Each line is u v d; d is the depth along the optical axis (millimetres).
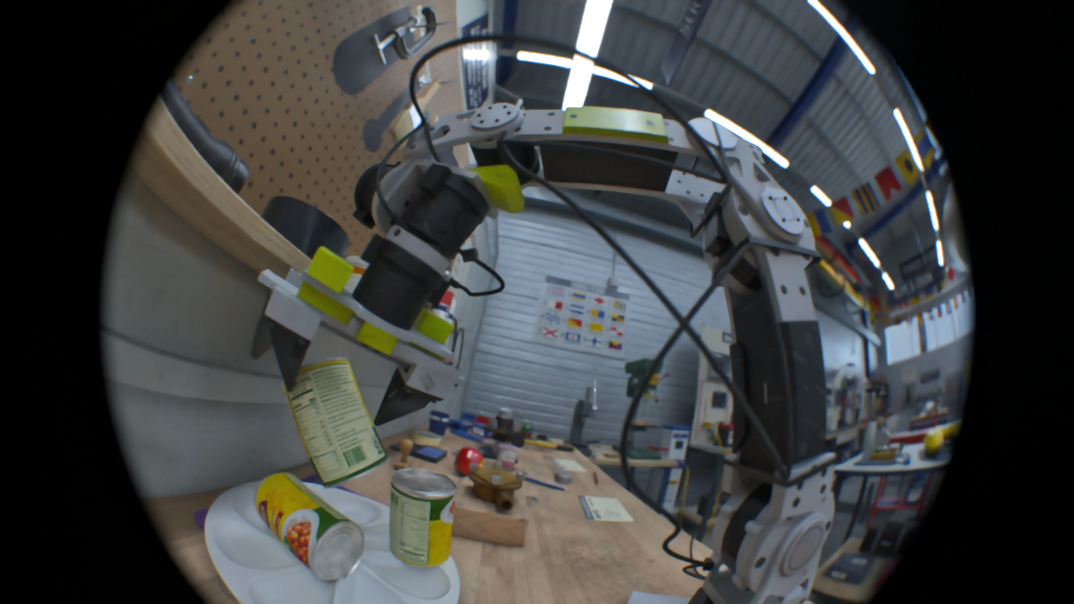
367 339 164
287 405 304
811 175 3233
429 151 191
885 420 1805
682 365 2579
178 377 85
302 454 332
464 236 203
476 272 1779
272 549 98
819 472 77
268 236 134
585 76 769
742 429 144
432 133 193
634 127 166
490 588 202
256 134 133
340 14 123
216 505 75
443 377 223
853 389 2406
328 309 157
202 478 90
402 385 206
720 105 3037
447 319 877
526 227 2799
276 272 199
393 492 217
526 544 326
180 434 76
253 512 125
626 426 122
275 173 191
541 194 2733
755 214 138
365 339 164
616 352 2535
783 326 113
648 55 2681
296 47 106
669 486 1745
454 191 182
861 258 4101
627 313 2652
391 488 222
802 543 61
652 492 1830
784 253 127
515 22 2432
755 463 122
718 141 148
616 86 3430
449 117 198
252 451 206
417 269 177
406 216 178
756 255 124
